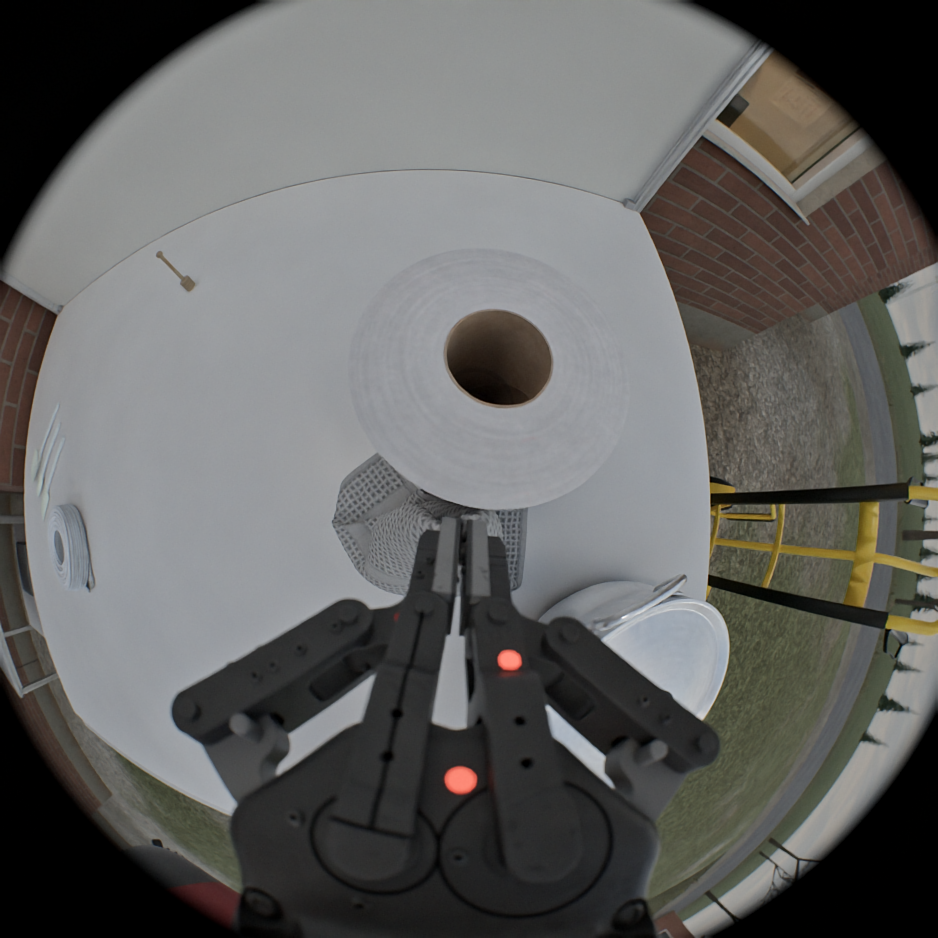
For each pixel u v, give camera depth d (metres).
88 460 0.255
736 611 1.263
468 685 0.072
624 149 0.293
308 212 0.345
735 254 0.606
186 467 0.299
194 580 0.289
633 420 0.384
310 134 0.241
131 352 0.284
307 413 0.329
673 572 0.378
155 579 0.275
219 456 0.308
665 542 0.379
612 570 0.365
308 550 0.318
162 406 0.295
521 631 0.070
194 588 0.288
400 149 0.323
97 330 0.261
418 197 0.371
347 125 0.245
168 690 0.253
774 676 1.325
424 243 0.364
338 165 0.330
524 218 0.391
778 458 1.393
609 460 0.374
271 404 0.323
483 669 0.060
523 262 0.128
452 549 0.095
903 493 0.197
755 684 1.283
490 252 0.126
